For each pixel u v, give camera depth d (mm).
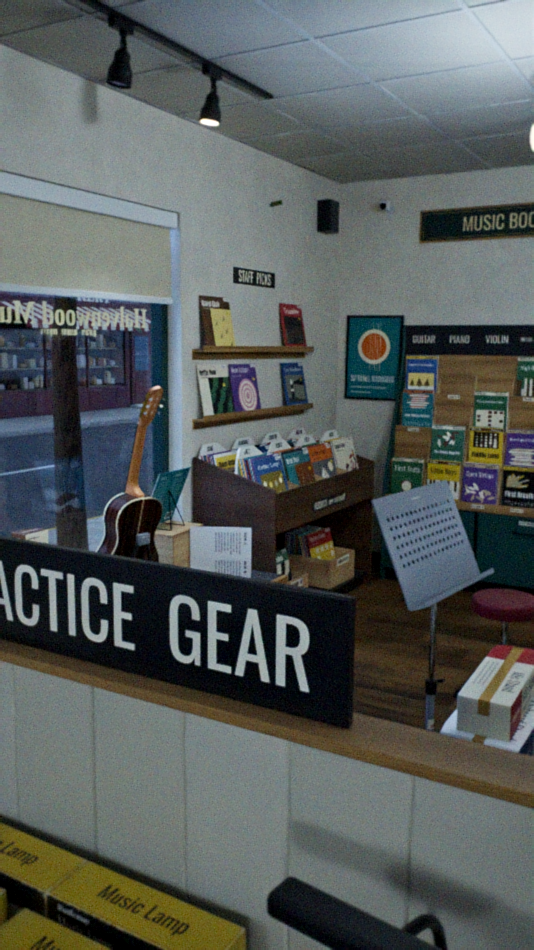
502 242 5688
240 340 5169
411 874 688
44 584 880
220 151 4802
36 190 3625
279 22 3137
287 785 739
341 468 5569
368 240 6172
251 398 5258
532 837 630
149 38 3314
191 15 3078
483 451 5651
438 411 5882
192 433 4801
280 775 741
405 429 5942
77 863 837
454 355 5849
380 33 3241
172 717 796
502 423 5649
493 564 5590
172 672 807
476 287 5817
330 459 5465
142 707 814
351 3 2958
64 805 889
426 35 3257
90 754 859
